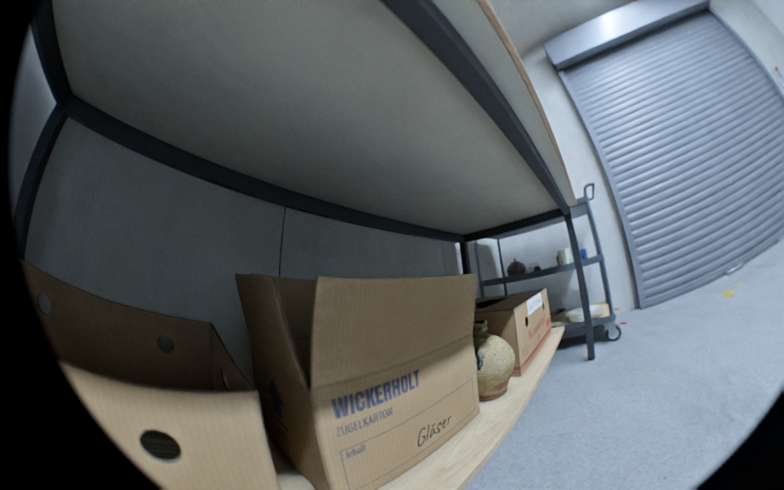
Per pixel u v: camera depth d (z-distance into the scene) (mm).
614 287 1396
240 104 346
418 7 209
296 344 402
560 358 919
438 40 247
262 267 594
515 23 2352
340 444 157
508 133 422
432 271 1266
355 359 241
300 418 173
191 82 274
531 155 505
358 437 178
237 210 593
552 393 597
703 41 1254
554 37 2285
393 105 407
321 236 819
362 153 534
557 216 1168
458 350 406
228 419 84
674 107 1425
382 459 174
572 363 808
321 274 755
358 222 863
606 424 297
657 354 514
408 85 369
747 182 803
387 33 283
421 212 966
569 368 767
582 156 1940
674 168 1325
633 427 228
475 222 1215
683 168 1265
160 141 370
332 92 363
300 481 115
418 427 247
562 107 2208
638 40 1790
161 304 297
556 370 793
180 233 418
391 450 192
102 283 170
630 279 1337
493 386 426
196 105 320
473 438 266
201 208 496
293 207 678
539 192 899
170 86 263
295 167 562
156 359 163
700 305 657
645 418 233
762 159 711
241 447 72
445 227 1247
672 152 1370
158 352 176
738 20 908
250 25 230
